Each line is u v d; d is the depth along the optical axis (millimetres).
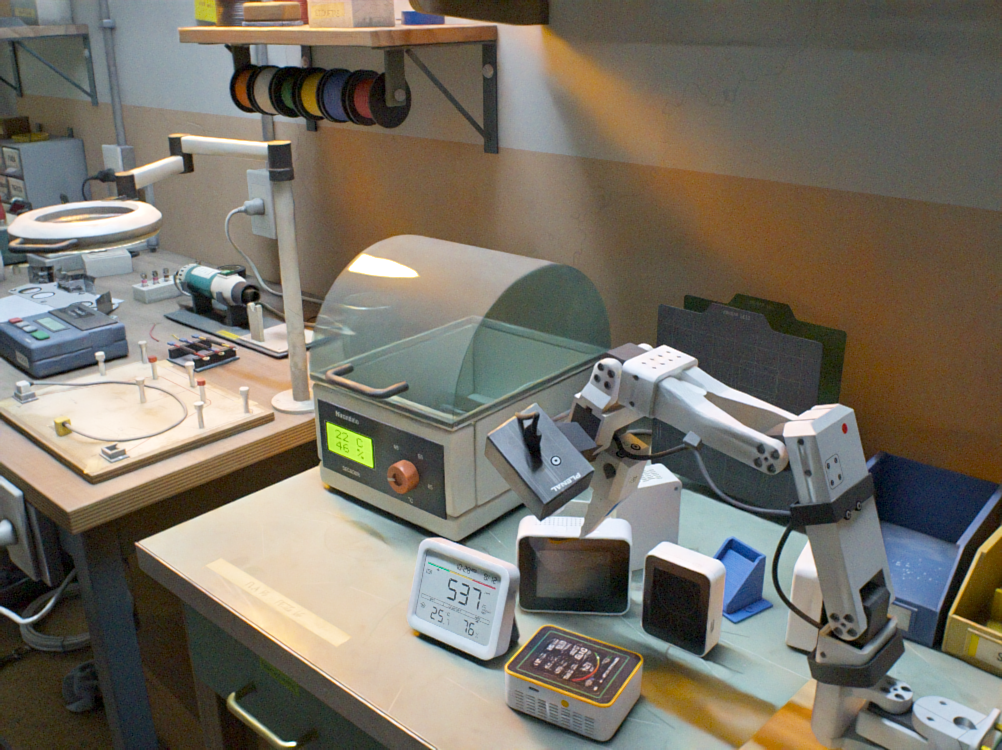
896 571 914
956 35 906
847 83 989
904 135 965
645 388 677
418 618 834
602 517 767
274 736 851
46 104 2250
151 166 1153
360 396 998
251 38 1283
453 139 1390
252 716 876
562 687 721
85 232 964
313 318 1575
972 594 818
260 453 1155
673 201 1171
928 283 990
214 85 1758
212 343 1409
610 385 704
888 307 1026
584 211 1267
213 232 1897
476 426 950
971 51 901
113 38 1958
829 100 1007
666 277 1209
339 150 1568
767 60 1041
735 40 1059
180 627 1567
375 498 1032
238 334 1483
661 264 1208
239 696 906
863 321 1050
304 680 817
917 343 1016
